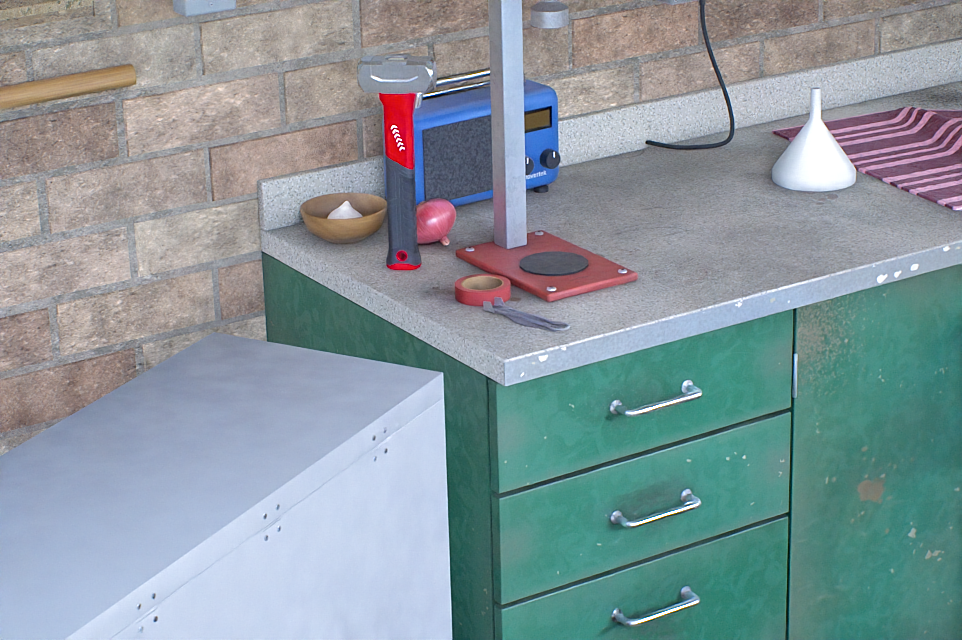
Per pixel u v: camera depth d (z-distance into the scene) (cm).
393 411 211.3
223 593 190.2
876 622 324.4
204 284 320.2
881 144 349.6
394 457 212.8
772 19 361.2
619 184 336.1
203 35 309.1
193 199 315.5
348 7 319.8
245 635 194.2
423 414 216.6
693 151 350.5
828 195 328.4
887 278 302.9
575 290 292.2
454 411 285.8
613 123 347.9
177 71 308.8
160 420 210.0
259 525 193.6
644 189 333.5
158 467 200.3
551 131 329.3
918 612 328.6
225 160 316.2
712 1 353.8
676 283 296.1
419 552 219.9
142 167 309.9
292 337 320.5
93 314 312.2
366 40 323.1
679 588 301.9
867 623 323.4
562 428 283.5
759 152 349.1
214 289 321.7
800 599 314.7
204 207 317.2
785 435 304.3
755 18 359.3
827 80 368.4
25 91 289.2
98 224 309.3
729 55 358.7
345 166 324.8
